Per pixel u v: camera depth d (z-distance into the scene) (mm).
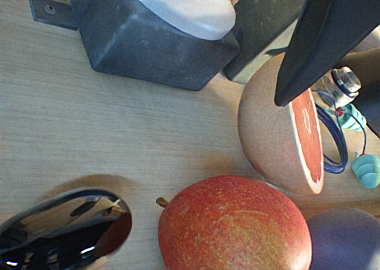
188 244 199
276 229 195
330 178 430
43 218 175
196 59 324
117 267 219
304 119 331
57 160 235
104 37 286
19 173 215
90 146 256
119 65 298
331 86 540
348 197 432
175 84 342
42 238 169
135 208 250
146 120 303
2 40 260
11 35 267
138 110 304
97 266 188
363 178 451
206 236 195
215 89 388
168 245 215
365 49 841
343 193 430
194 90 361
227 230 192
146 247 238
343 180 447
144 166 275
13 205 202
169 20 284
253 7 395
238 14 406
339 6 87
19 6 288
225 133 356
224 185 213
